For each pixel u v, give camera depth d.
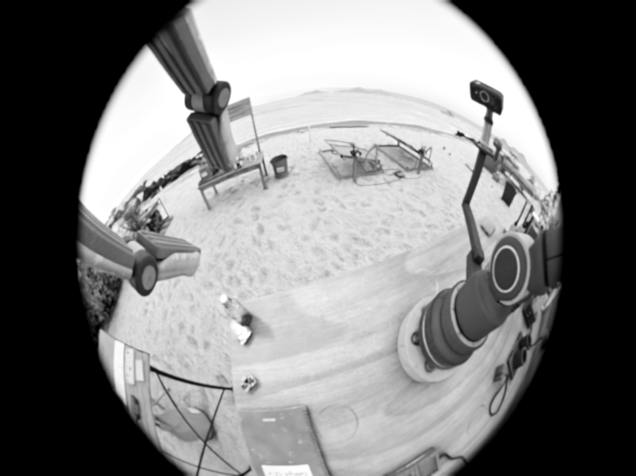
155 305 1.046
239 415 0.178
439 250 0.403
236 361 0.265
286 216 1.754
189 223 1.950
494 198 1.853
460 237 0.423
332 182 2.140
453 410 0.129
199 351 0.842
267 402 0.213
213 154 0.056
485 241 0.392
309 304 0.351
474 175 0.259
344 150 2.233
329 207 1.788
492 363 0.145
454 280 0.332
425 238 1.390
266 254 1.435
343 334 0.301
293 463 0.116
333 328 0.311
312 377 0.249
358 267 1.272
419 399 0.181
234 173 1.900
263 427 0.168
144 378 0.137
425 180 2.126
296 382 0.243
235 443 0.420
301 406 0.204
